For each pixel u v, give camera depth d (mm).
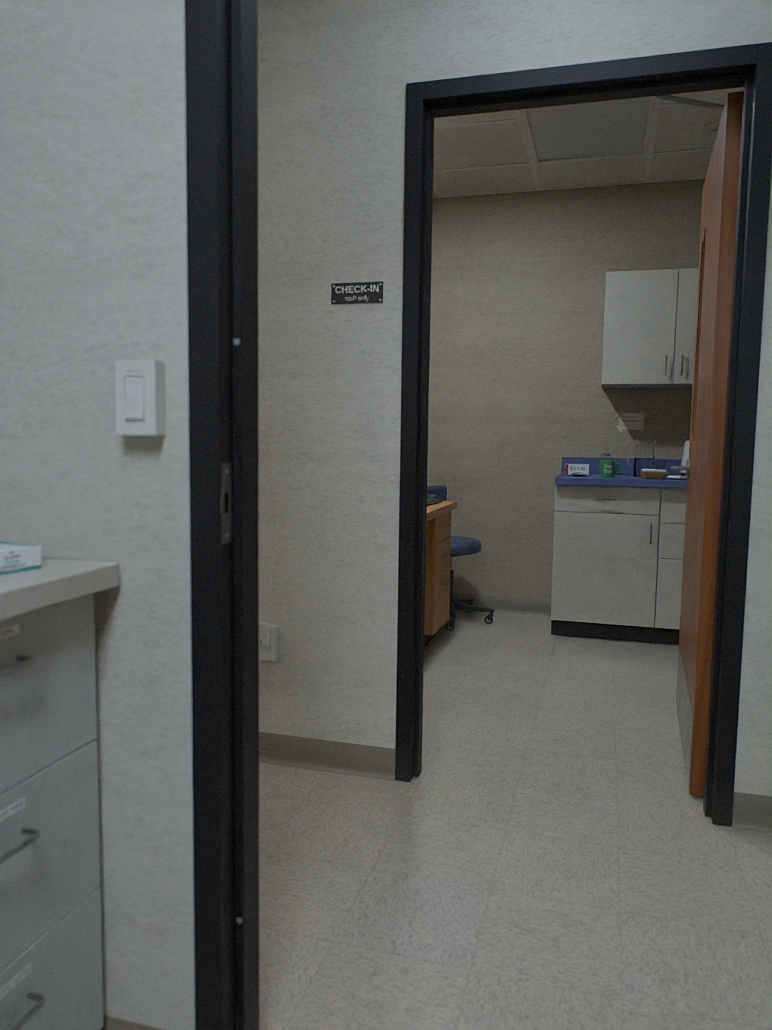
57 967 1210
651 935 1758
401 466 2430
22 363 1282
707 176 2859
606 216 4630
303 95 2420
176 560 1237
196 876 1266
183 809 1275
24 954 1137
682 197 4508
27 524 1308
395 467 2448
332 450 2500
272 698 2639
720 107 2350
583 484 4225
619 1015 1512
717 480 2328
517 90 2243
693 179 4483
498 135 3887
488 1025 1482
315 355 2487
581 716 3142
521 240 4776
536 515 4902
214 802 1244
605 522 4248
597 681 3601
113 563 1243
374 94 2360
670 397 4624
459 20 2273
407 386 2401
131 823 1306
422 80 2317
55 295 1253
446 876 1983
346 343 2455
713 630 2303
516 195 4760
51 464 1285
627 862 2060
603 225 4639
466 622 4718
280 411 2537
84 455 1266
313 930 1759
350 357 2455
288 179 2458
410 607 2463
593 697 3376
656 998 1560
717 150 2481
